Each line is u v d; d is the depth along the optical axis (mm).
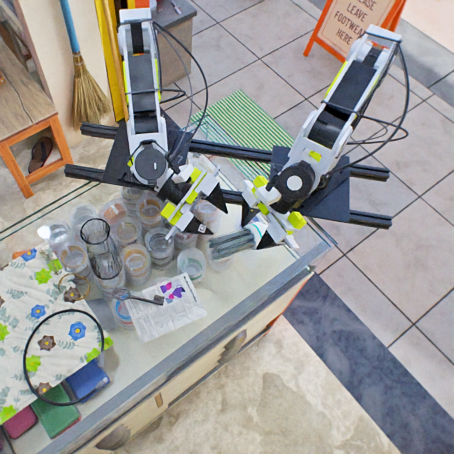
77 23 1945
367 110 2678
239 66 2853
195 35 2993
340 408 1870
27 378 997
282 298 1354
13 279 1118
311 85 2775
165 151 864
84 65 2095
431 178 2441
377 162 2491
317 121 792
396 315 2066
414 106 2696
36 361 1022
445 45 2961
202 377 1826
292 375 1933
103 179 1224
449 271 2174
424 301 2099
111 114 2457
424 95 2740
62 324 1064
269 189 819
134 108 910
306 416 1854
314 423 1841
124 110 2411
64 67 2079
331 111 845
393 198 2376
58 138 2161
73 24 1885
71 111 2319
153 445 1798
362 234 2270
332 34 2681
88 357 1027
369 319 2056
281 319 2053
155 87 906
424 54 2921
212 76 2808
